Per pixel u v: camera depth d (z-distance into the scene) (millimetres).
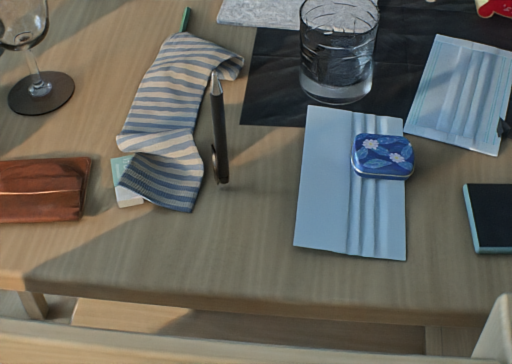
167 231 623
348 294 573
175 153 661
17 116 734
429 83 746
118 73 776
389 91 740
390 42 798
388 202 633
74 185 655
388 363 436
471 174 658
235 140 698
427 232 613
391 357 439
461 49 783
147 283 587
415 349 749
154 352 449
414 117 710
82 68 785
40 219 626
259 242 612
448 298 566
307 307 576
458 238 607
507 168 661
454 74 753
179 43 785
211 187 657
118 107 737
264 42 804
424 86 743
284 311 584
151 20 843
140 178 649
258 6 846
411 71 761
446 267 587
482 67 760
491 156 673
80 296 606
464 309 560
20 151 698
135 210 641
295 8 841
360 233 611
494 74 754
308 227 609
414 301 566
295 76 761
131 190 634
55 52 807
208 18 841
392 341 757
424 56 779
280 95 740
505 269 583
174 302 594
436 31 811
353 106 726
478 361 434
